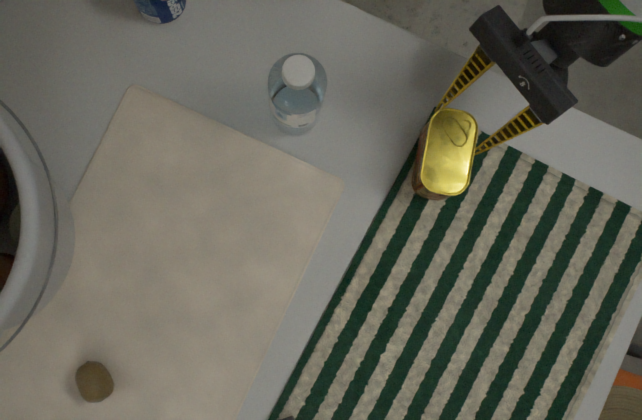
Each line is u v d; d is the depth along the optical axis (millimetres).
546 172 1041
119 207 1012
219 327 1004
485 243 1029
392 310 1016
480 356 1016
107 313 1000
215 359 1001
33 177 740
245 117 1033
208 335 1003
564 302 1027
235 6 1045
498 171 1037
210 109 1032
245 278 1011
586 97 1821
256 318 1008
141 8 985
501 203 1034
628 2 765
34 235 731
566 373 1019
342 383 1005
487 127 1046
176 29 1039
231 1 1045
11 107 1020
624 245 1037
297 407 1000
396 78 1046
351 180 1032
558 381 1018
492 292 1024
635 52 1835
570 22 801
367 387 1006
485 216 1032
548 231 1034
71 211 1009
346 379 1006
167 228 1012
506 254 1029
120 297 1002
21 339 992
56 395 988
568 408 1015
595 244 1035
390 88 1045
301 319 1014
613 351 1028
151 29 1037
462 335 1017
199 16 1042
